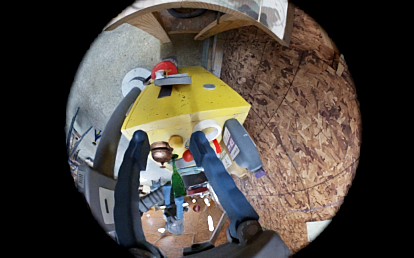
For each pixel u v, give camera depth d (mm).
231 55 479
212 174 74
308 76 123
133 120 197
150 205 294
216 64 634
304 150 198
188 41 551
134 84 553
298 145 227
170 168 518
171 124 239
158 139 264
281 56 185
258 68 330
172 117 223
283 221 193
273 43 178
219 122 317
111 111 624
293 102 223
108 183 108
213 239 649
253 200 558
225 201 53
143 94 308
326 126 101
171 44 511
